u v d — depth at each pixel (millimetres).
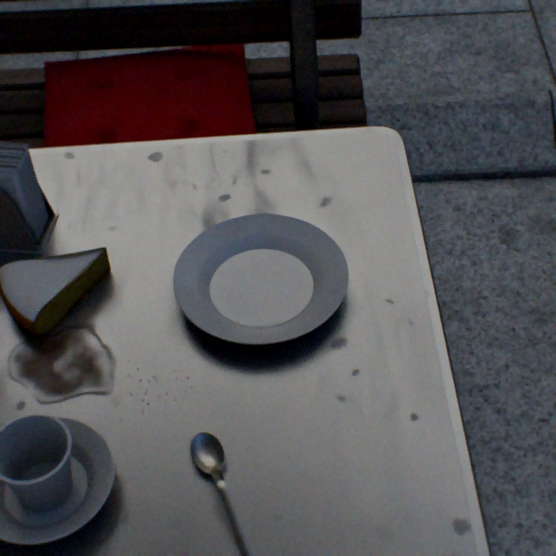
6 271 991
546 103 2180
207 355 955
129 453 886
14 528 823
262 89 1693
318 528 830
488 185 2154
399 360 942
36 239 1053
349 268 1022
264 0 1654
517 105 2181
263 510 843
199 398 922
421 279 1008
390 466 866
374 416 901
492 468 1694
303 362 945
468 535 820
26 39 1670
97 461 863
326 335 965
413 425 893
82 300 1008
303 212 1079
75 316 994
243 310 984
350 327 970
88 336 976
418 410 903
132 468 875
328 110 1645
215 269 1021
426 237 2059
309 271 1015
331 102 1658
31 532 820
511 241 2042
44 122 1654
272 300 991
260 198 1096
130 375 943
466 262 2008
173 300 1003
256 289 1002
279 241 1036
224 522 837
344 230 1058
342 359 945
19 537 814
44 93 1710
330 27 1662
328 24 1660
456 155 2164
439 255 2024
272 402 916
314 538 824
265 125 1636
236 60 1692
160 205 1095
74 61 1709
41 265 996
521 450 1715
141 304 1001
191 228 1070
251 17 1653
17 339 978
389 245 1041
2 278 990
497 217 2089
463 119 2179
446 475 858
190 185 1115
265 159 1138
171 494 857
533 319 1904
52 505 841
